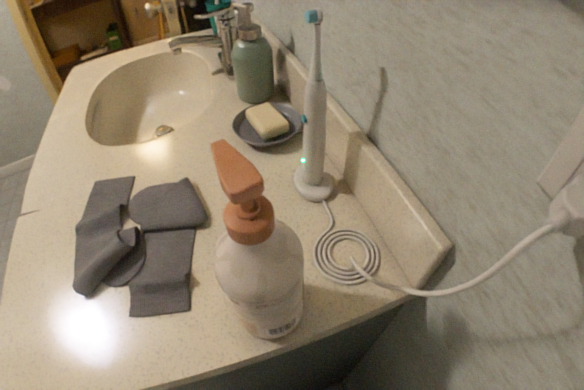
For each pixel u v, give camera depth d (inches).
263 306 9.01
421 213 11.69
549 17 5.08
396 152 13.06
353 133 14.98
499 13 6.28
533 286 7.56
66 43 100.76
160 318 12.56
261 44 20.09
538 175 6.74
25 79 54.41
